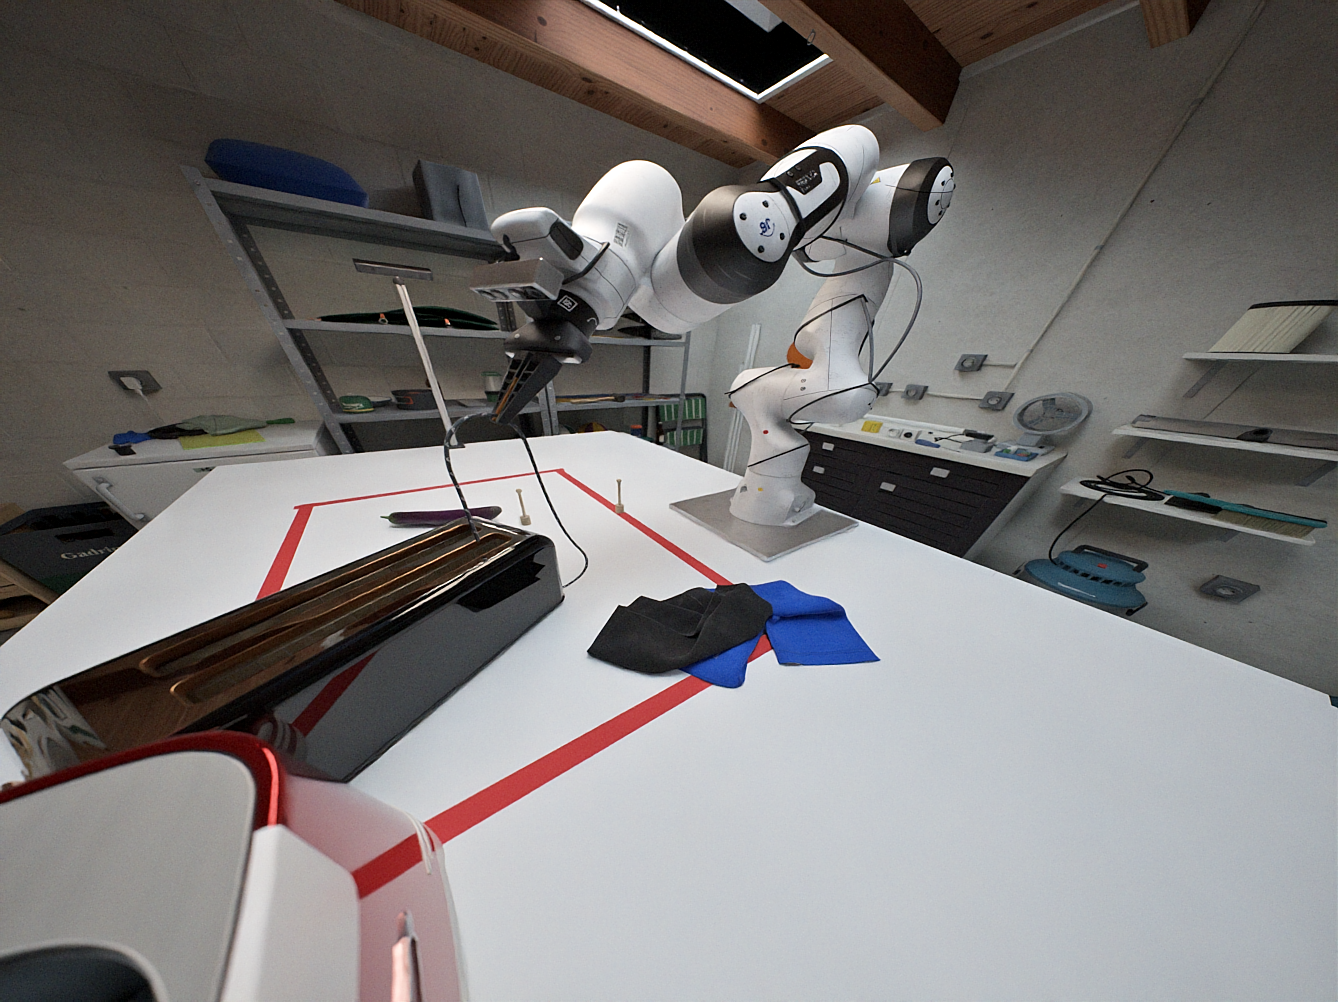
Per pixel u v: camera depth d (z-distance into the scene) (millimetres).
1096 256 1222
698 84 1366
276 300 1417
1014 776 324
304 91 1200
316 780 164
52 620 453
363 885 156
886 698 393
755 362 2460
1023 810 299
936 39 1187
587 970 214
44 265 1128
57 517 1405
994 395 1516
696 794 301
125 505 1133
